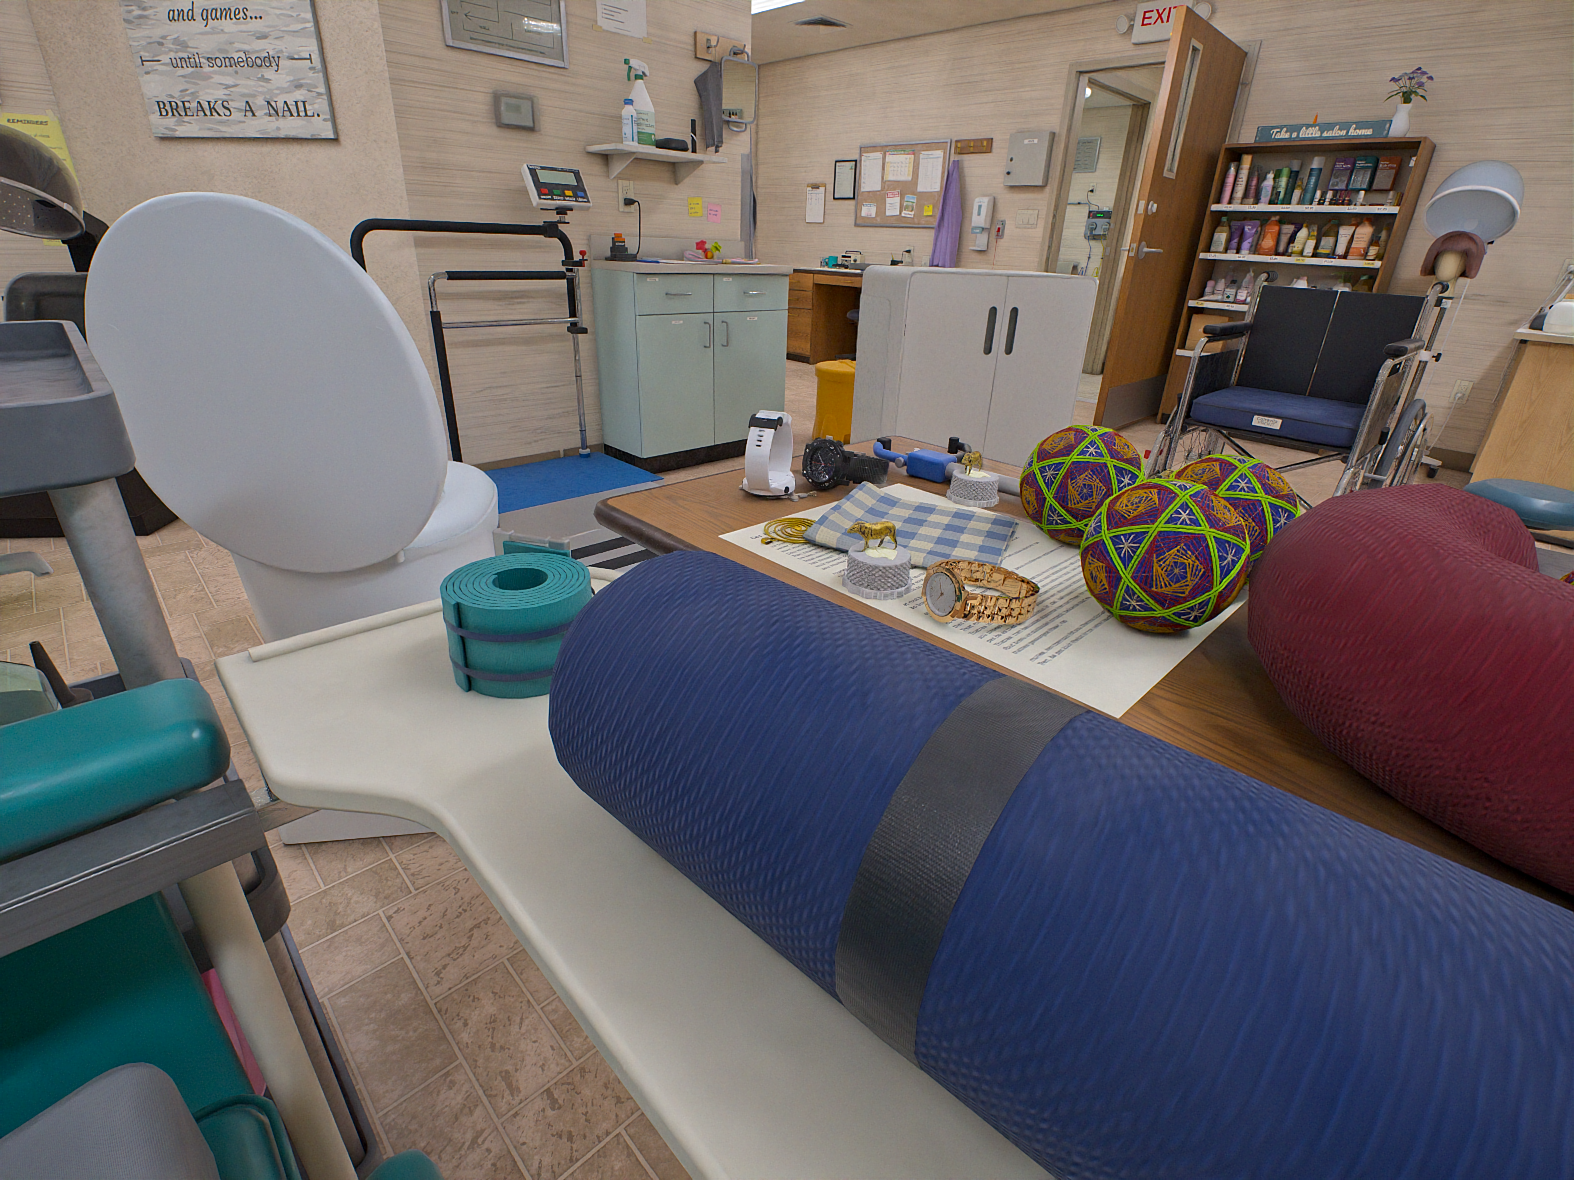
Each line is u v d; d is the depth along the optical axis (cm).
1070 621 43.0
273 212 80.4
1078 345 285.7
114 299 82.1
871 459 62.4
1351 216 389.4
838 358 644.2
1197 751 32.1
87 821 33.8
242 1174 37.1
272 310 85.5
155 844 33.7
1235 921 13.8
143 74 237.4
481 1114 85.2
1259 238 416.2
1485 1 334.0
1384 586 27.9
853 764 18.4
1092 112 766.9
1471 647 24.6
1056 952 14.7
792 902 18.7
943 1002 16.0
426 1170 46.4
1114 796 16.2
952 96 531.0
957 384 274.7
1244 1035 12.9
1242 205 398.4
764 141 668.6
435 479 100.2
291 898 111.4
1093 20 452.8
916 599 44.8
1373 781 28.8
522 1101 86.7
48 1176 28.6
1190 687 36.9
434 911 110.6
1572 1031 11.5
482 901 112.7
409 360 91.2
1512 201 300.3
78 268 245.1
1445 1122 11.3
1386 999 12.4
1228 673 38.3
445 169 247.3
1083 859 15.4
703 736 20.9
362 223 225.4
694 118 304.7
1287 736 33.4
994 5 461.8
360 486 98.9
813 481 63.7
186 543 231.5
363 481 98.6
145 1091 31.9
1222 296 425.4
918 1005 16.5
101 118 247.7
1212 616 39.5
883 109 573.7
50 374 56.0
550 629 35.5
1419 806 26.9
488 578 37.5
